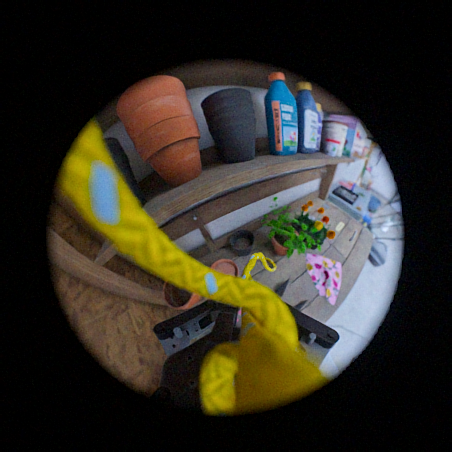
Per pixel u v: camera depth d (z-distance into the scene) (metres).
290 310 0.055
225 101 0.068
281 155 0.167
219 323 0.050
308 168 0.385
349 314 0.436
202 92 0.093
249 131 0.113
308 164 0.140
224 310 0.068
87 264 0.105
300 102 0.072
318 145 0.184
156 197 0.159
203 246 0.470
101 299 0.134
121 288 0.187
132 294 0.229
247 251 0.406
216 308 0.076
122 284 0.192
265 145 0.237
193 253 0.469
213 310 0.072
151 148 0.082
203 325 0.068
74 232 0.104
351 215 0.400
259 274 0.387
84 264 0.096
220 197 0.330
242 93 0.058
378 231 0.676
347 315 0.444
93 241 0.175
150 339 0.204
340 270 0.261
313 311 0.224
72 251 0.071
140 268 0.374
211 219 0.373
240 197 0.353
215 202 0.330
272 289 0.333
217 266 0.455
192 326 0.056
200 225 0.340
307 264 0.342
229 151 0.147
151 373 0.097
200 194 0.121
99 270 0.135
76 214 0.104
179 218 0.316
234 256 0.473
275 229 0.354
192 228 0.366
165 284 0.321
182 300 0.336
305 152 0.173
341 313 0.502
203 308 0.070
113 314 0.145
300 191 0.497
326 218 0.300
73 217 0.099
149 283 0.391
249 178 0.129
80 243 0.122
